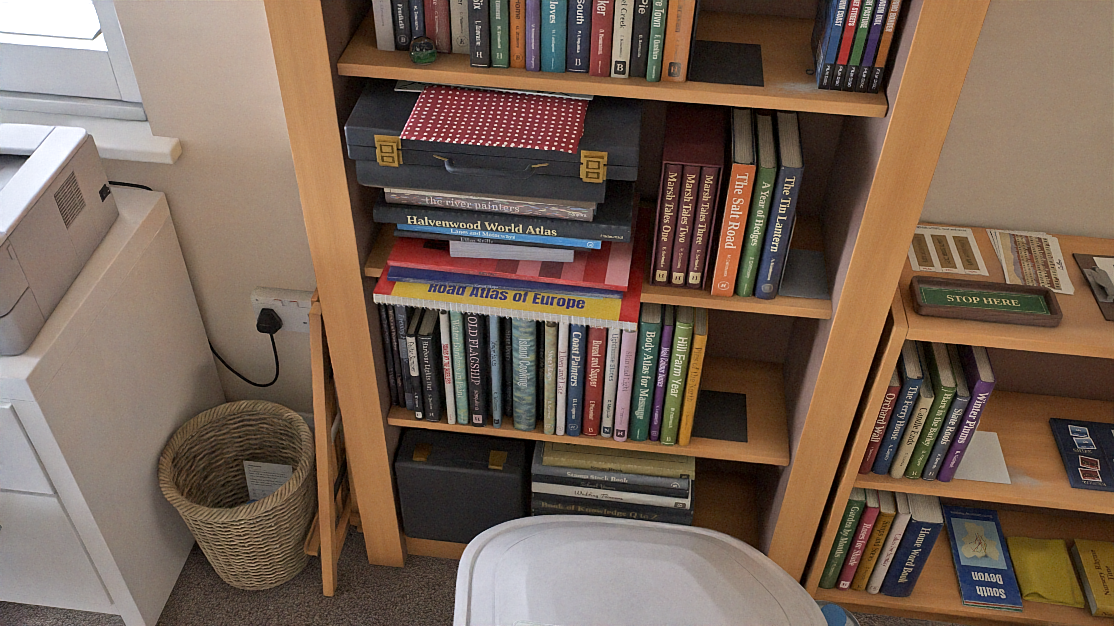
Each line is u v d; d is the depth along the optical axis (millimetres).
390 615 1968
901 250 1372
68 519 1676
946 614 1968
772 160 1370
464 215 1447
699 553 1529
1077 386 1857
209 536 1853
